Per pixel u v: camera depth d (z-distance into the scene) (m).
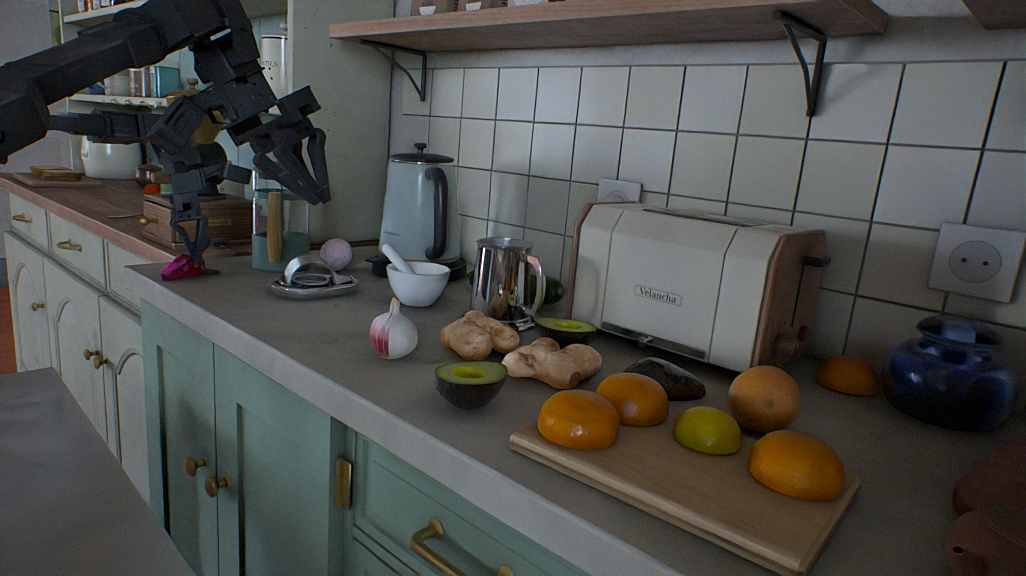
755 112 0.929
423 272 1.057
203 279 1.063
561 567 0.555
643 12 0.814
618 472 0.512
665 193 1.046
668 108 1.021
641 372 0.720
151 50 0.530
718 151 0.974
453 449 0.562
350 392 0.664
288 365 0.745
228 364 0.911
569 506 0.487
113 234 1.443
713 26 0.853
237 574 0.976
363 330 0.867
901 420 0.711
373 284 1.125
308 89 0.616
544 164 1.205
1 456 0.815
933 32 0.795
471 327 0.787
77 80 0.467
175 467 1.131
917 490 0.557
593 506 0.490
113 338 1.604
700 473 0.521
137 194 2.049
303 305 0.961
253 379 0.862
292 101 0.606
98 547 0.661
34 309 2.049
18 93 0.398
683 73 0.997
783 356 0.809
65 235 1.886
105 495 0.750
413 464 0.601
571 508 0.485
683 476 0.514
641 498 0.486
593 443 0.543
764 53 0.934
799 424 0.676
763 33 0.871
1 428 0.883
